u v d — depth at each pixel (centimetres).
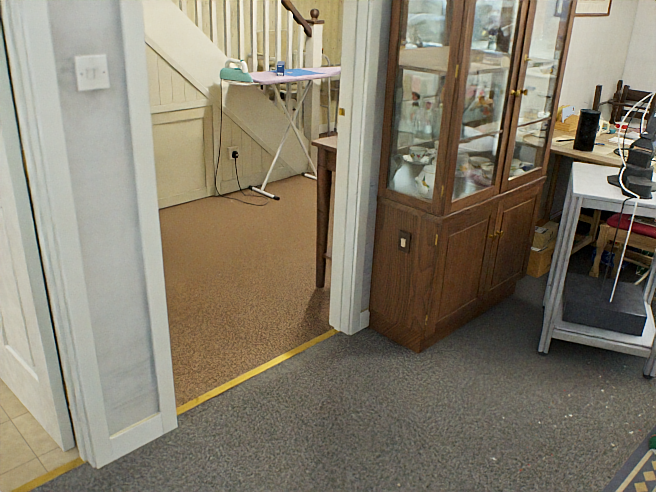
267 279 319.6
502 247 278.1
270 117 448.6
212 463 198.1
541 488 193.0
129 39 154.9
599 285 272.1
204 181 425.2
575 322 259.9
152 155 171.0
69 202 157.7
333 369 248.7
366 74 224.8
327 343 266.2
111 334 182.3
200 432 211.3
